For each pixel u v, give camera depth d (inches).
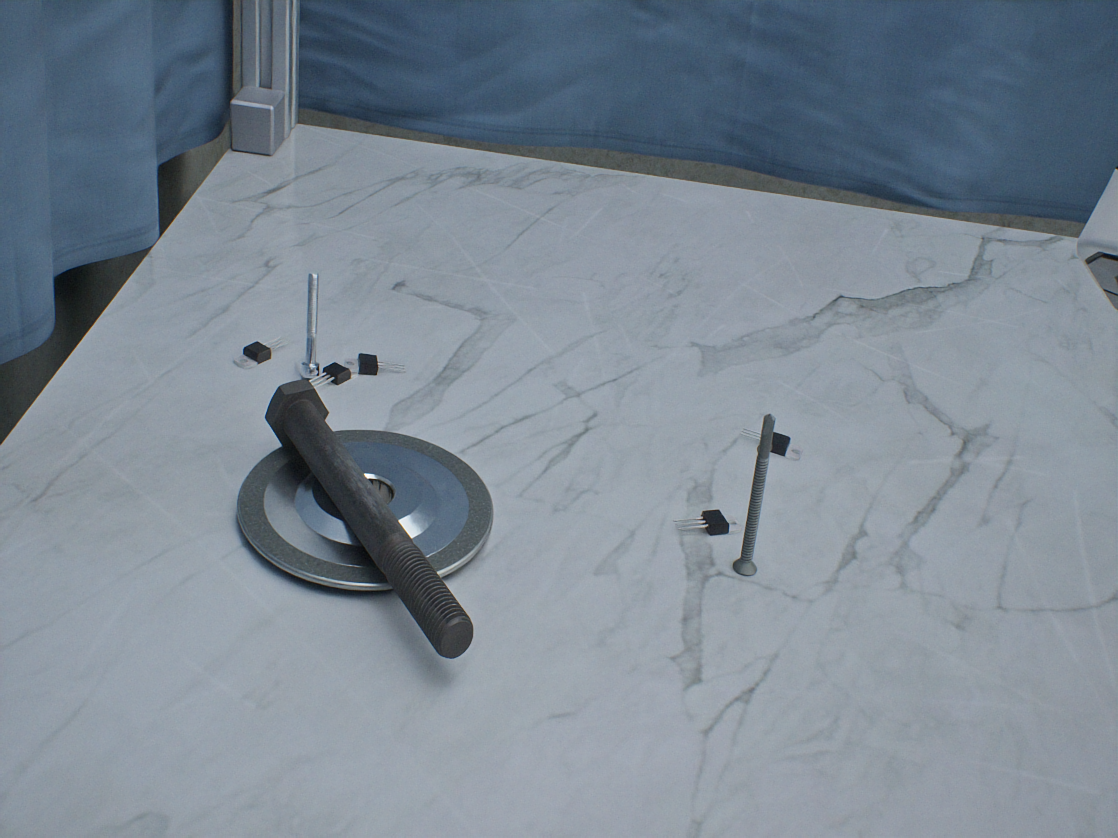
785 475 23.58
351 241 29.38
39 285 23.89
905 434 25.29
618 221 32.11
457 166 33.78
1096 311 31.11
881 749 18.13
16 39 22.15
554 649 19.02
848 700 18.87
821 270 31.15
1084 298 31.65
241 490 20.80
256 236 29.02
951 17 33.45
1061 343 29.44
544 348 26.39
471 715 17.73
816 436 24.83
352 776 16.60
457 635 17.83
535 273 29.16
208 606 18.89
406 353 25.56
